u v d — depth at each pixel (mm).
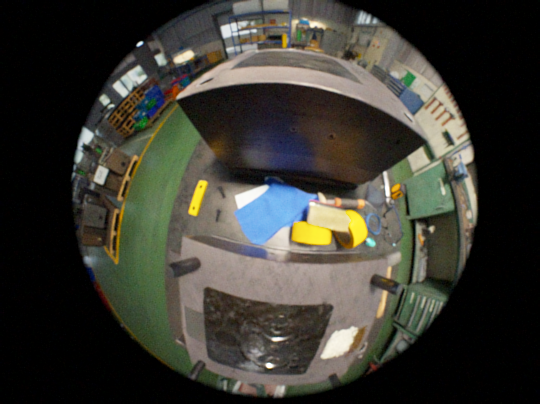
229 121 182
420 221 856
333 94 108
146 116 1590
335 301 157
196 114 159
